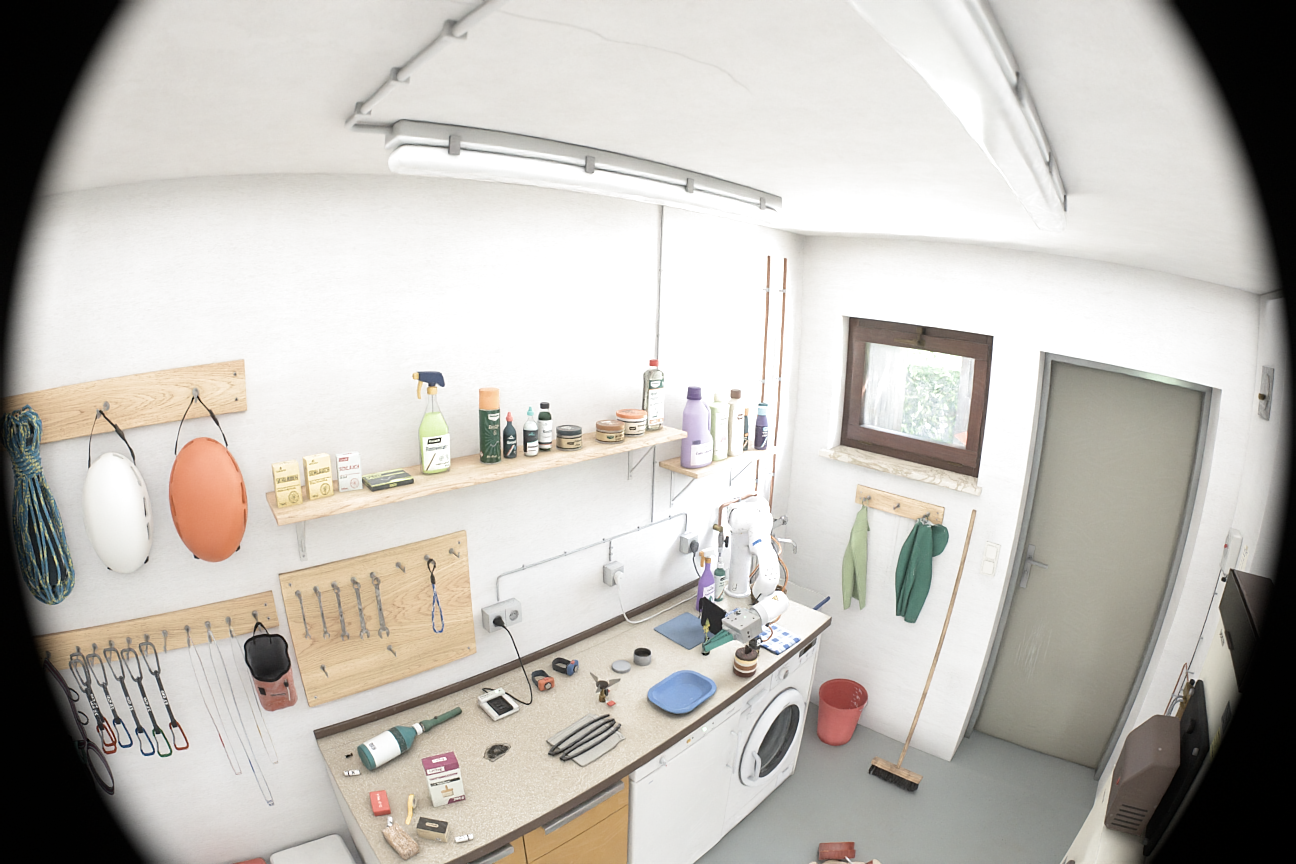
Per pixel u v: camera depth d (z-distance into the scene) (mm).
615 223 2072
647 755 1635
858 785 2501
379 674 1621
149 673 1059
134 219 943
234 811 1236
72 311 844
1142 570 2031
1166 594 1859
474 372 1768
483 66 722
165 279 1043
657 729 1746
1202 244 989
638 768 1637
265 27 461
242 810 1259
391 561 1624
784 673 2226
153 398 1051
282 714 1388
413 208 1530
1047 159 727
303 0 429
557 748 1631
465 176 1110
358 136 1019
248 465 1286
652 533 2464
